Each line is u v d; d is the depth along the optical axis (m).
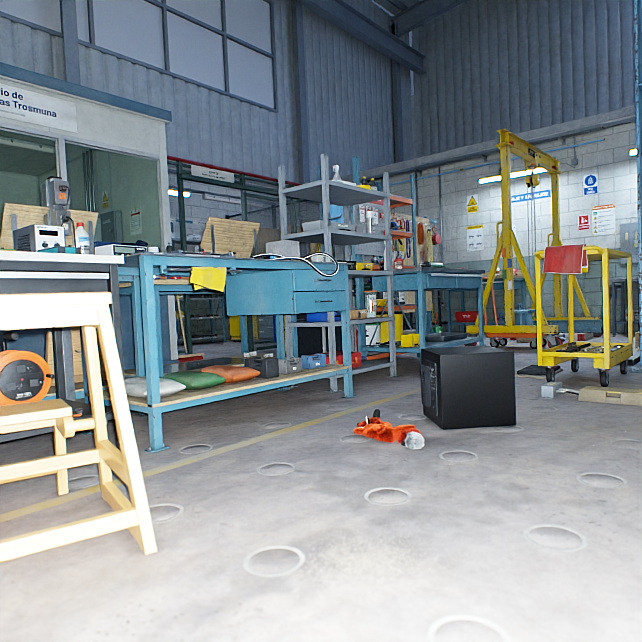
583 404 2.845
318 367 3.305
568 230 7.758
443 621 0.993
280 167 3.786
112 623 1.034
